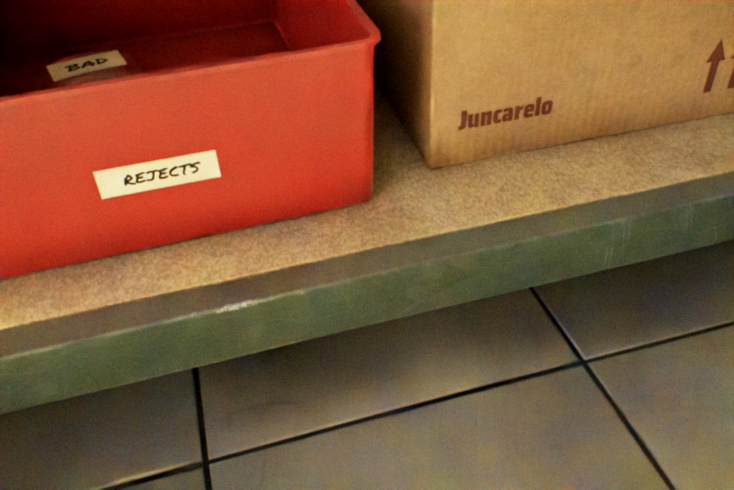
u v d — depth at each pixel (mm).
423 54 469
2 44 669
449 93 474
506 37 459
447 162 510
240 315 413
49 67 605
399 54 526
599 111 519
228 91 395
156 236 444
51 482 548
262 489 536
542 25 461
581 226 453
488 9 444
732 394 590
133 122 390
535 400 592
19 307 413
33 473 555
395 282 433
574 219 459
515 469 542
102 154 397
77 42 692
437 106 478
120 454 566
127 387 619
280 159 434
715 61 518
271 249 446
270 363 634
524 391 599
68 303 414
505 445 559
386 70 574
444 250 439
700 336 641
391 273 428
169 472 554
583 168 504
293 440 572
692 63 514
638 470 538
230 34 712
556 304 679
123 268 437
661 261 723
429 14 441
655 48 497
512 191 486
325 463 552
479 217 464
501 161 516
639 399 589
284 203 457
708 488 524
